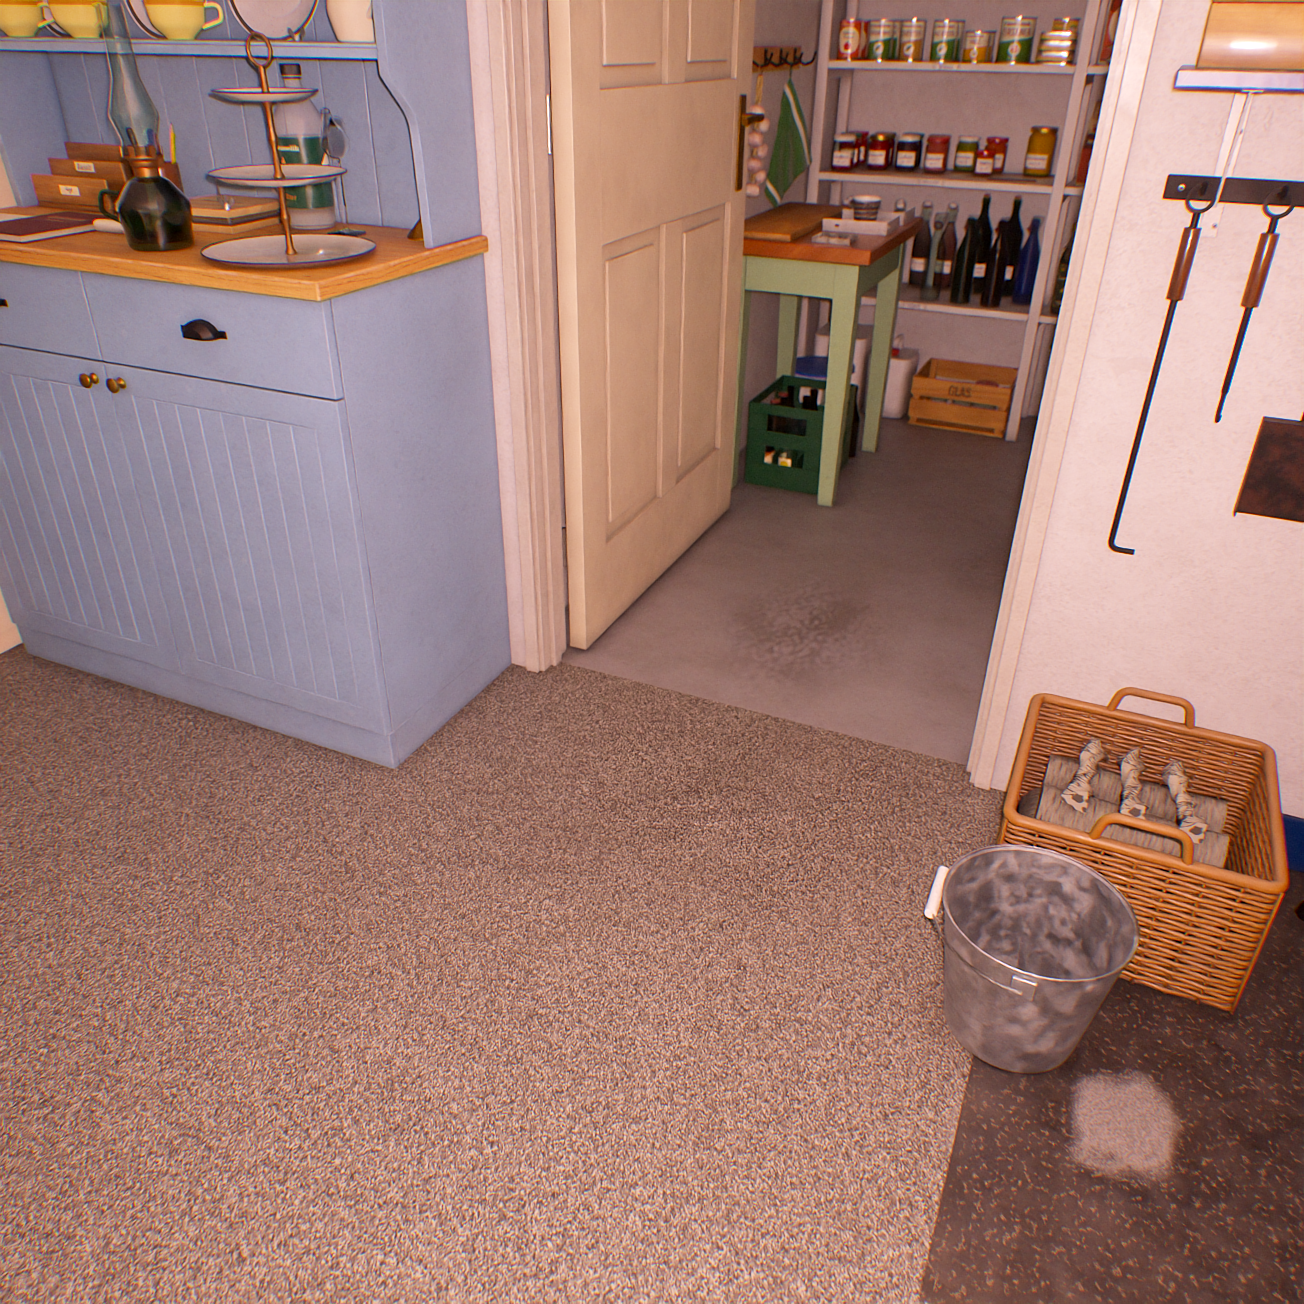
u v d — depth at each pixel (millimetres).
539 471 2032
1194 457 1515
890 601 2539
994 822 1829
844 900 1660
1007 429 3544
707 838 1785
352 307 1563
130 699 2135
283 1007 1467
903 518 2977
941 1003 1485
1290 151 1307
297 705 1959
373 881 1686
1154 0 1285
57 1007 1463
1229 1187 1250
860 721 2094
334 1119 1317
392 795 1876
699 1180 1252
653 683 2208
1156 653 1671
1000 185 3215
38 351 1807
